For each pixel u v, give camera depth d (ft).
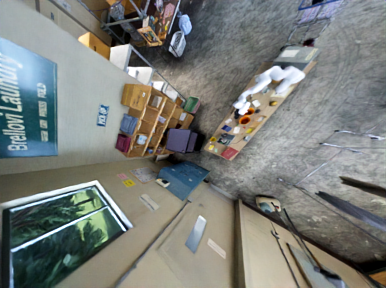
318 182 5.683
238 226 5.321
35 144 3.773
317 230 5.872
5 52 2.471
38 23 2.561
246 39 6.784
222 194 8.486
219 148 5.517
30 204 3.358
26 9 2.374
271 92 4.200
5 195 3.092
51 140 4.026
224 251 4.053
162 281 2.494
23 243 2.523
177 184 5.543
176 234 3.669
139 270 2.540
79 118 4.271
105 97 4.486
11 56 2.548
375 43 4.445
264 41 6.325
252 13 6.502
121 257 2.653
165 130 7.816
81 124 4.444
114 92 4.617
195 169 7.895
